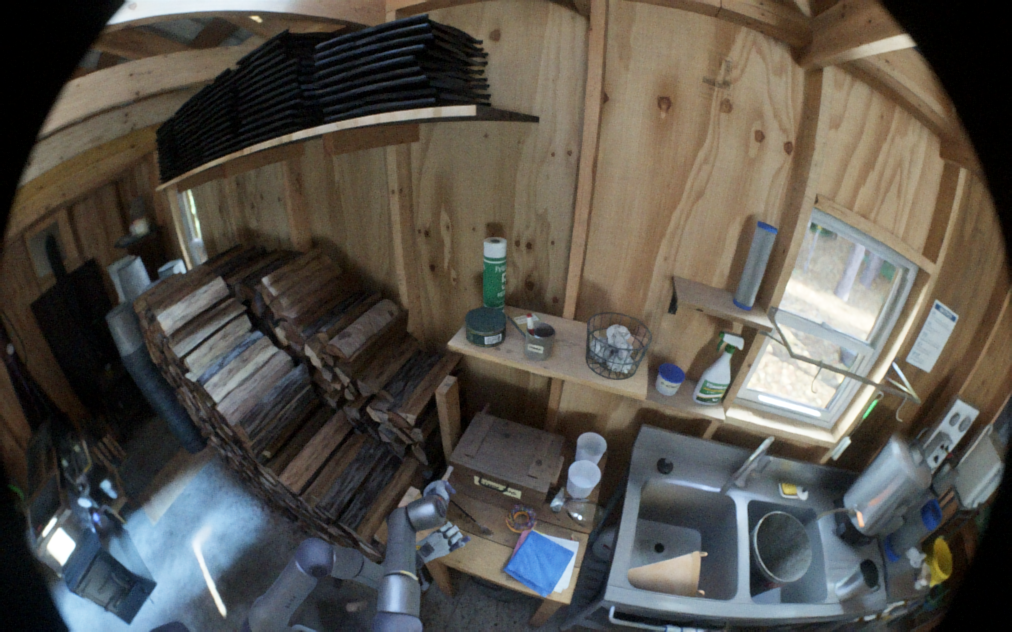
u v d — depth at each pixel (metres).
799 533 0.842
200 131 0.730
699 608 0.715
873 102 0.348
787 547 0.878
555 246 1.044
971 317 0.379
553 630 1.343
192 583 1.159
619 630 1.181
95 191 1.330
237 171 0.871
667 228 0.878
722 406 1.003
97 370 1.766
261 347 1.069
